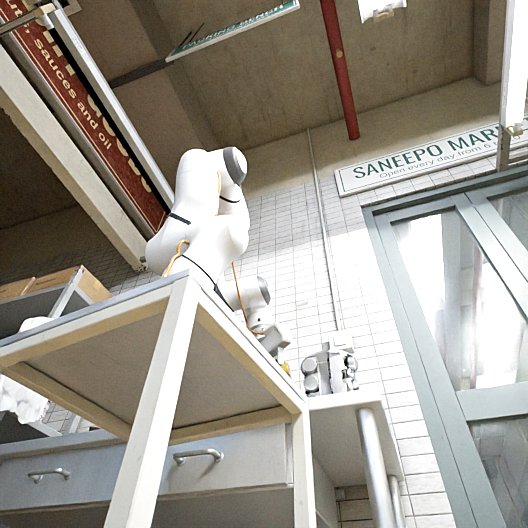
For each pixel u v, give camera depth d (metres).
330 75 2.719
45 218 3.549
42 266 2.830
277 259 1.957
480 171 1.916
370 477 0.660
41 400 1.394
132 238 2.237
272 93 2.810
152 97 2.143
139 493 0.277
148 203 2.445
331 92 2.799
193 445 0.821
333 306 1.603
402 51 2.607
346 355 1.131
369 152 2.422
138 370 0.597
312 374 1.115
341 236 1.917
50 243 3.089
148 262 0.858
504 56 1.499
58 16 1.368
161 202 1.845
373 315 1.501
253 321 1.154
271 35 2.552
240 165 1.057
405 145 2.337
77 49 1.433
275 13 1.771
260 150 3.017
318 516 0.843
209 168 0.957
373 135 2.567
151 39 1.972
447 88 2.697
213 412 0.693
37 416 1.508
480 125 2.216
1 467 0.956
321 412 0.766
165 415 0.330
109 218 2.070
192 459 0.798
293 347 1.520
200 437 0.713
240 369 0.590
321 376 1.137
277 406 0.673
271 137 3.043
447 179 1.959
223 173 1.053
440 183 1.955
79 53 1.442
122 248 2.183
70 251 2.855
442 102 2.573
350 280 1.678
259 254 2.039
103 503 0.814
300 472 0.571
